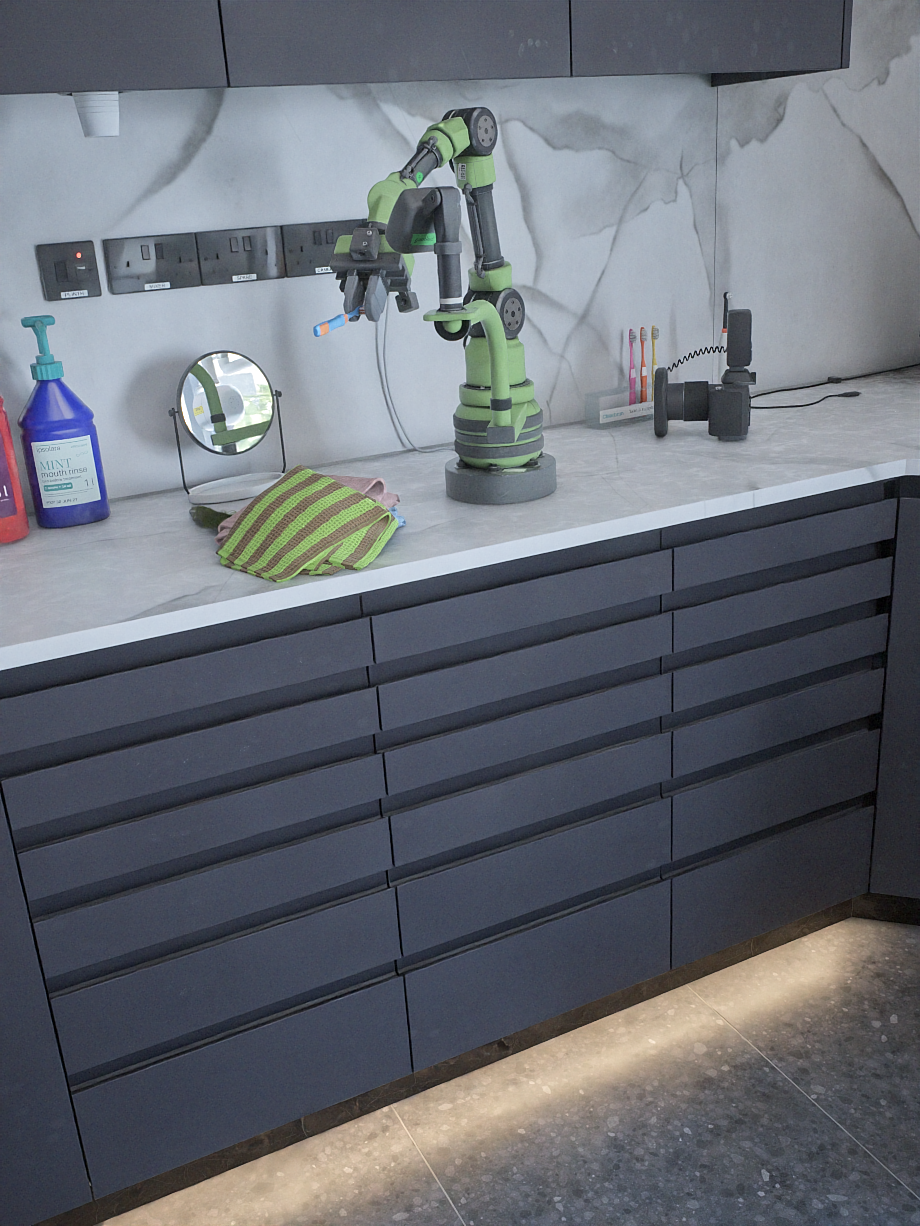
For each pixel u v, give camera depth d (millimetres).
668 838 1971
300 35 1561
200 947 1663
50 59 1440
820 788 2104
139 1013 1617
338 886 1741
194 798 1593
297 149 1944
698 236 2341
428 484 1959
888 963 2212
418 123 2022
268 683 1556
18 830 1495
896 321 2639
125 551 1701
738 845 2100
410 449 2196
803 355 2549
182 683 1501
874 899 2320
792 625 1998
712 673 1905
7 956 1505
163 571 1601
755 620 1913
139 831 1536
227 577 1560
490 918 1849
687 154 2275
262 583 1527
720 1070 1980
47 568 1646
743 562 1864
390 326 2108
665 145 2247
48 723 1439
